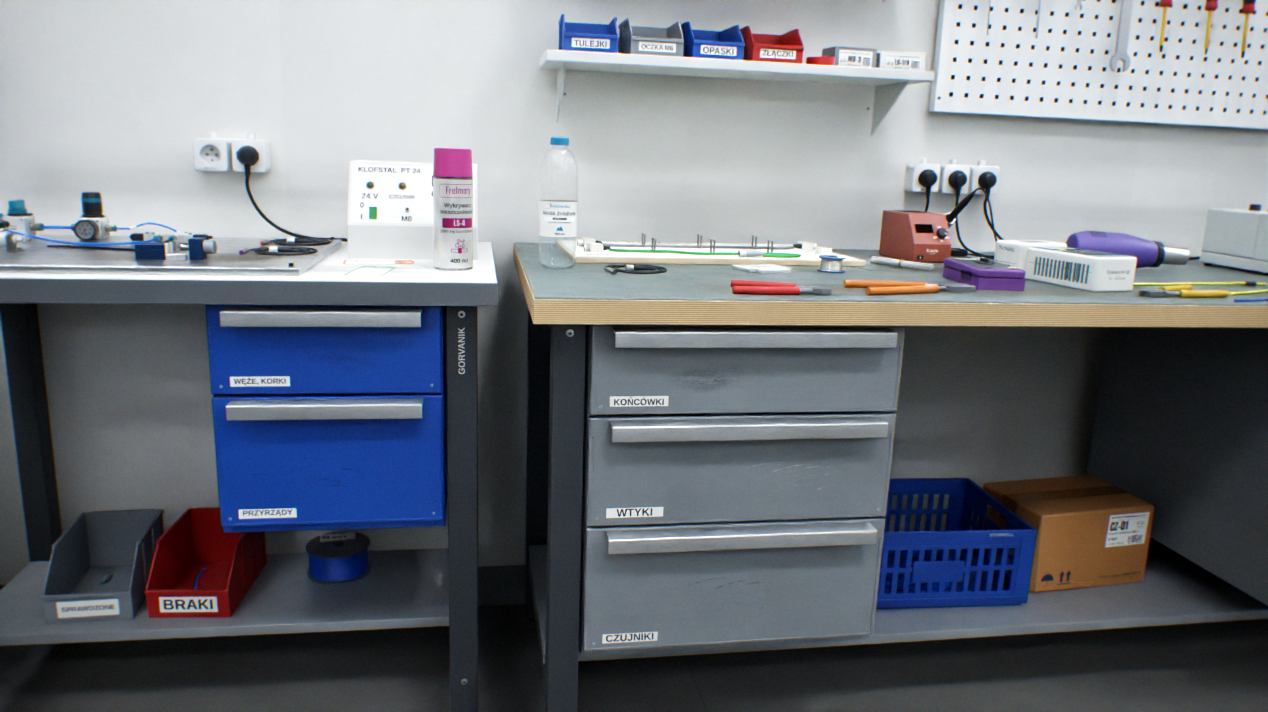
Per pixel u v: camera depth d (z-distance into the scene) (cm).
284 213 193.2
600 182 202.7
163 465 200.8
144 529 188.8
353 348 144.2
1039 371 231.4
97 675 185.2
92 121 183.2
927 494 211.4
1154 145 222.7
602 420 137.9
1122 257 155.7
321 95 189.2
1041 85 209.5
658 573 145.1
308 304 138.0
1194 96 216.4
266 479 146.6
